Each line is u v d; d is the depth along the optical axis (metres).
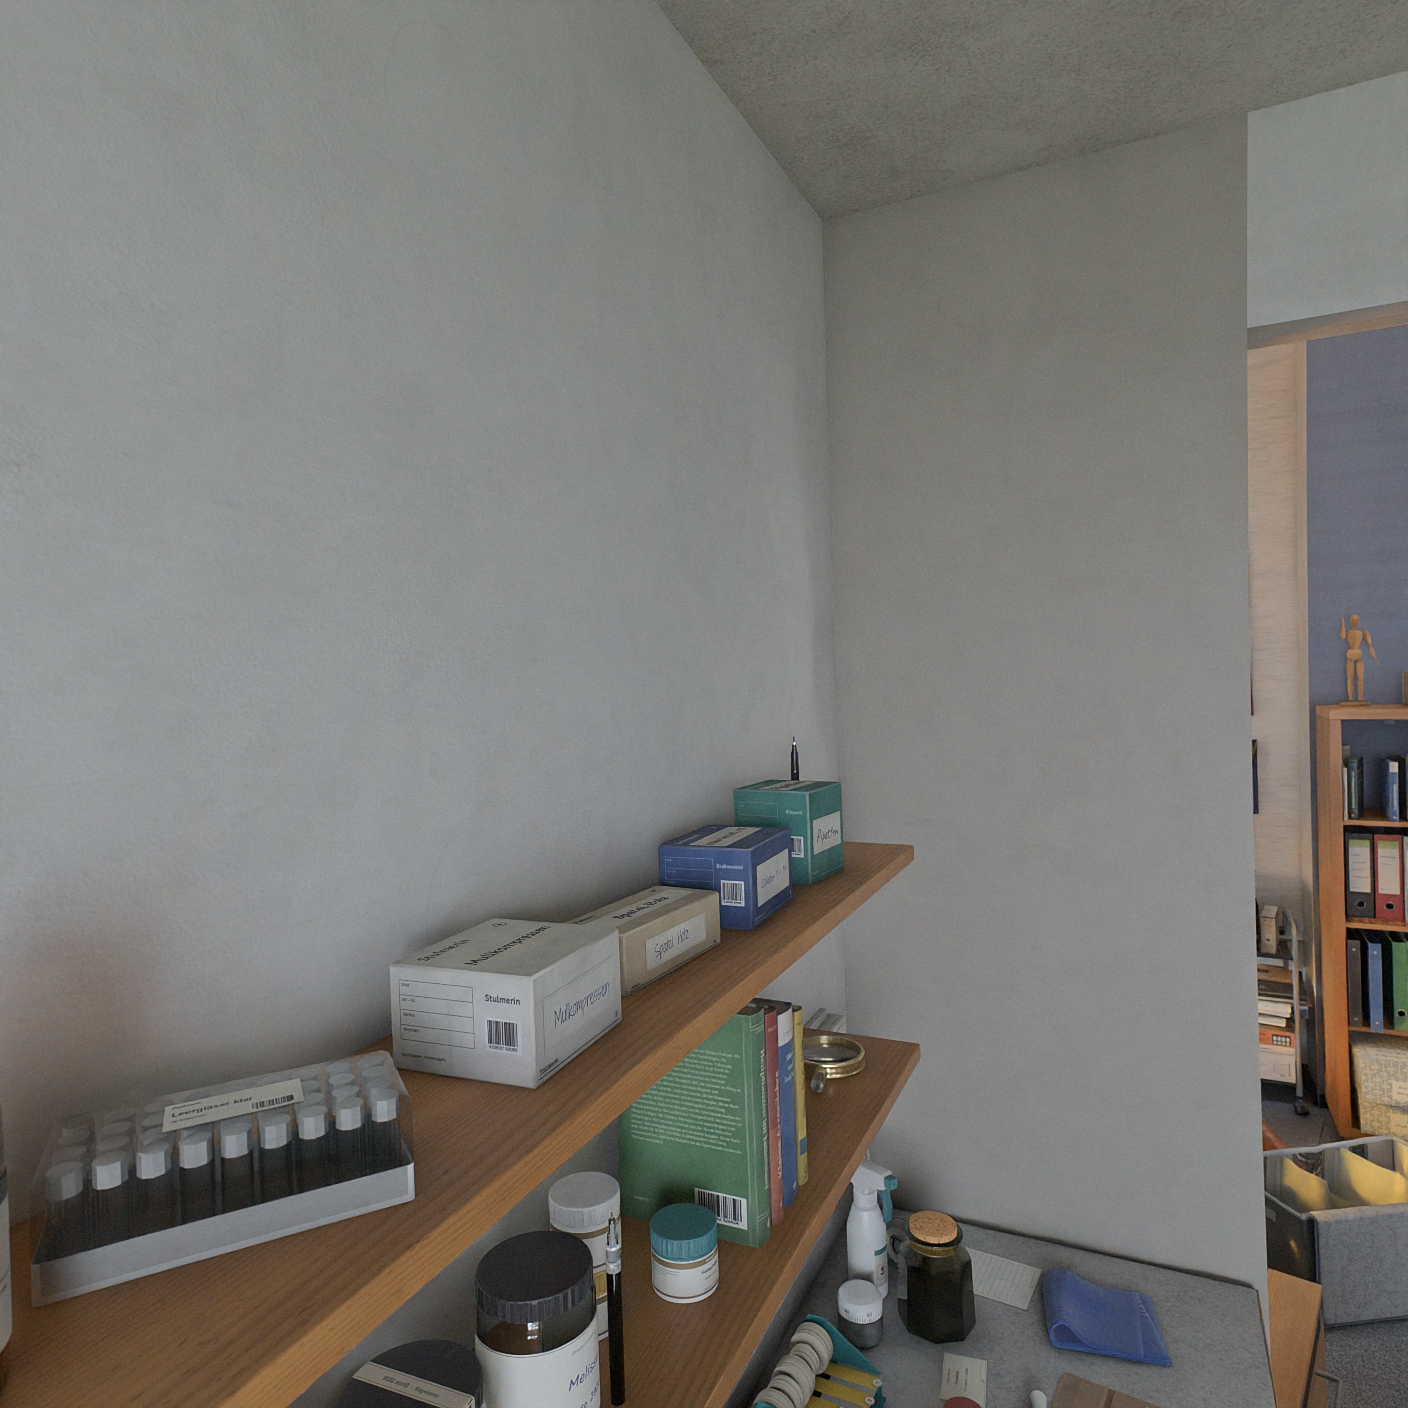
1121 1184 1.544
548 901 0.894
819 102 1.332
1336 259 1.371
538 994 0.606
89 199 0.524
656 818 1.089
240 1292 0.418
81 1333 0.397
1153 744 1.494
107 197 0.532
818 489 1.640
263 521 0.617
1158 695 1.488
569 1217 0.783
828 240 1.677
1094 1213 1.563
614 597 1.013
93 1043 0.516
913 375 1.625
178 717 0.562
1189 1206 1.504
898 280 1.629
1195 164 1.439
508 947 0.668
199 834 0.572
